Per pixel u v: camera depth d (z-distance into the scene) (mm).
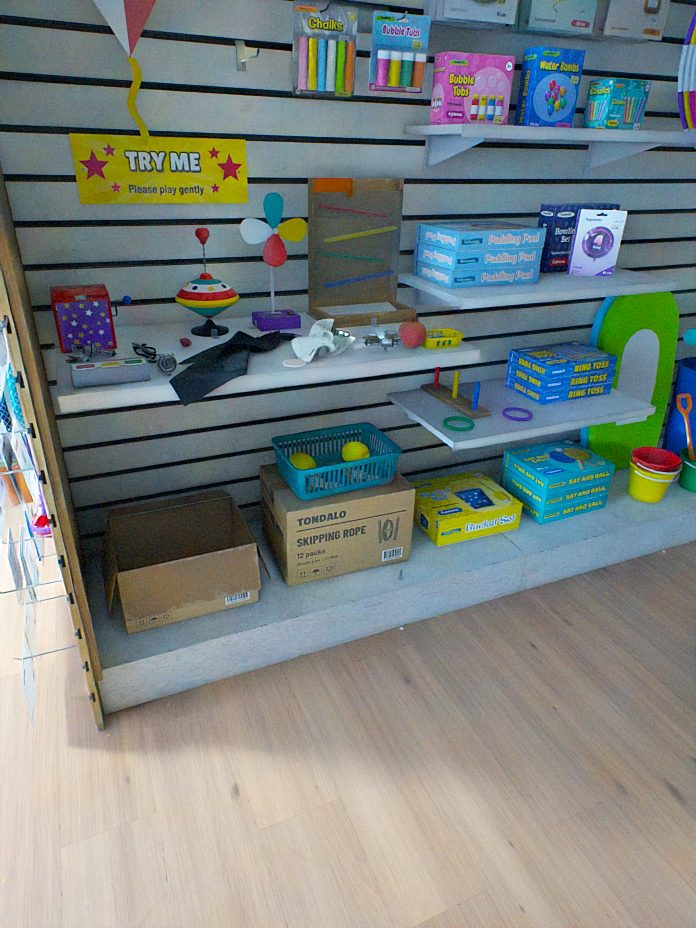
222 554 1613
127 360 1272
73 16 1348
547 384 2003
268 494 1857
